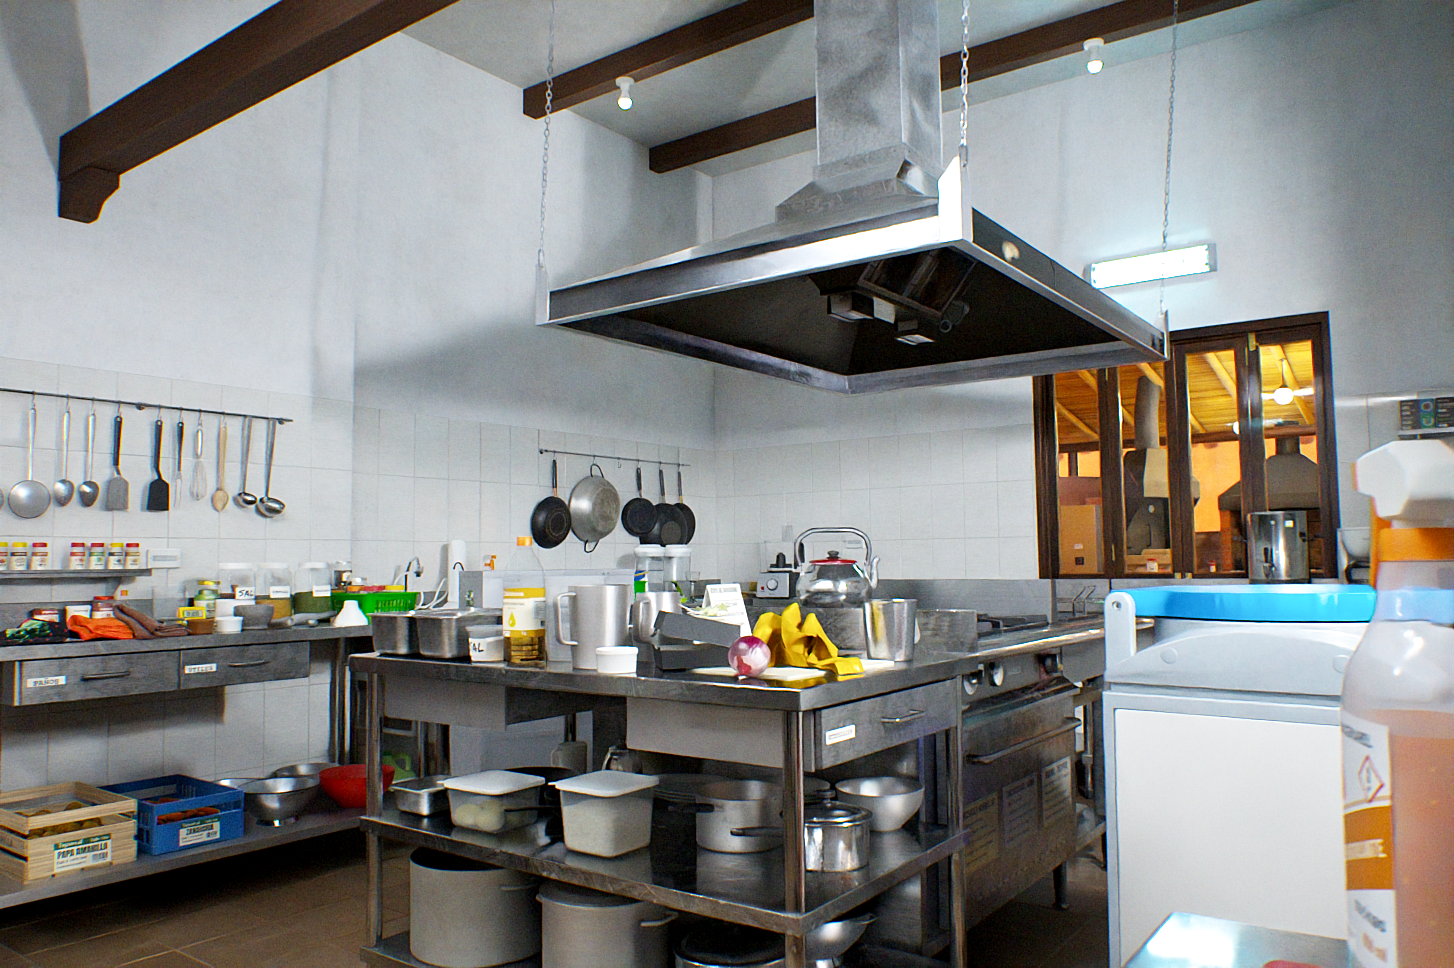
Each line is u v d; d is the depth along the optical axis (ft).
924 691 7.153
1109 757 6.677
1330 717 5.848
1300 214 16.160
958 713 7.688
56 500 11.908
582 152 19.825
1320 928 5.824
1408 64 15.361
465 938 7.718
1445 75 15.072
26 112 11.829
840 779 8.470
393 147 16.345
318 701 14.469
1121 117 17.886
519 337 18.305
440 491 16.755
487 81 17.984
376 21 8.659
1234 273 16.698
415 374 16.486
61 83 12.147
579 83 17.805
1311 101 16.131
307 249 14.693
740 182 22.697
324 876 12.215
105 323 12.448
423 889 7.858
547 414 18.758
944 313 12.389
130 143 11.044
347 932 10.337
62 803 11.347
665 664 6.833
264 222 14.181
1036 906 10.901
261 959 9.610
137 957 9.637
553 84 18.189
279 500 14.032
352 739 14.924
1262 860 6.046
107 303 12.476
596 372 19.841
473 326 17.483
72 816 10.108
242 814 11.509
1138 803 6.540
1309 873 5.877
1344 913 5.749
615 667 6.716
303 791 12.024
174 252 13.164
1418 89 15.272
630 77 17.272
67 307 12.109
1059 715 10.338
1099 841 13.346
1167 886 6.396
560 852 7.184
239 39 9.690
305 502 14.472
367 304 15.832
